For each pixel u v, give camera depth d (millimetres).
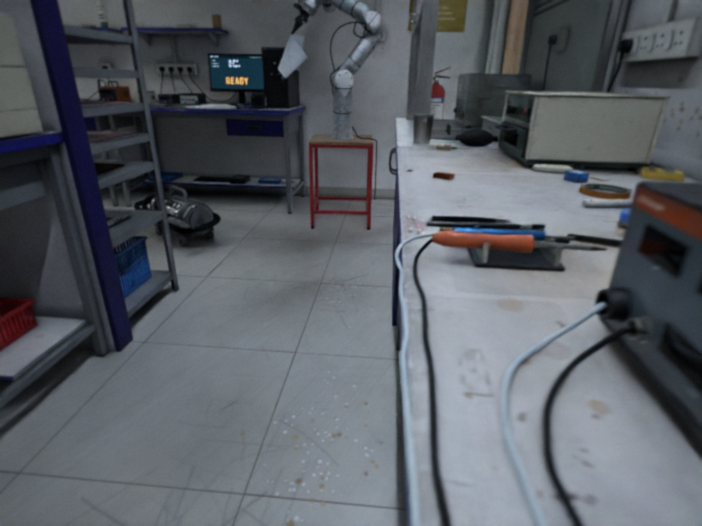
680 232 263
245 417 1295
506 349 337
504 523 204
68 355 1568
